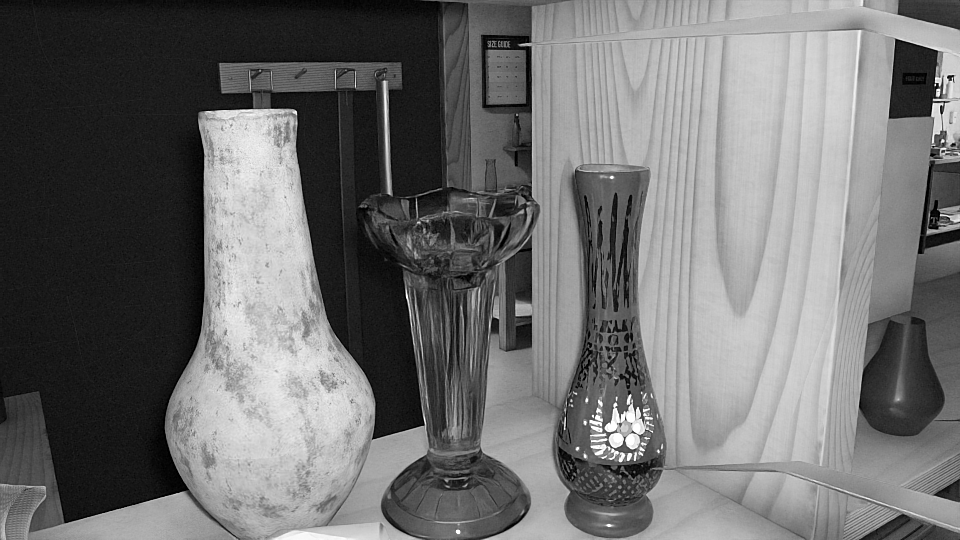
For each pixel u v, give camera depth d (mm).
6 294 1359
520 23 4776
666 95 564
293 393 464
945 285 1144
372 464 627
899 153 926
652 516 532
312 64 1573
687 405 589
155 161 1458
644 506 530
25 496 484
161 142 1458
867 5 431
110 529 534
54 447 1450
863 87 443
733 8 503
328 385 480
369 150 1698
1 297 1355
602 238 483
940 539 1176
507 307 4386
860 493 175
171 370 1548
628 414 496
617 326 495
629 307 495
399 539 521
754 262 518
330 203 1671
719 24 80
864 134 452
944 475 615
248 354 464
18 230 1351
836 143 455
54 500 954
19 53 1301
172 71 1445
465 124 1803
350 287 1684
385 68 1607
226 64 1480
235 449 451
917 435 657
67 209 1389
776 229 499
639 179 470
